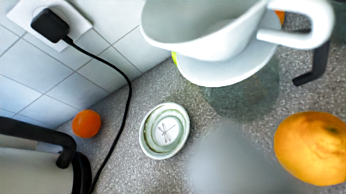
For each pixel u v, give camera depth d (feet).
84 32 0.986
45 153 1.093
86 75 1.253
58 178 1.004
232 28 0.347
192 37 0.646
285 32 0.409
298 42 0.388
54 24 0.844
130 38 1.111
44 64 1.113
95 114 1.287
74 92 1.351
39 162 0.987
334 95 0.710
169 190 0.864
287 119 0.604
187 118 0.906
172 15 0.610
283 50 0.897
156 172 0.941
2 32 0.918
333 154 0.467
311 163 0.503
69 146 1.008
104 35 1.057
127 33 1.081
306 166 0.516
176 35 0.602
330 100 0.709
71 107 1.472
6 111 1.342
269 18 0.551
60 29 0.867
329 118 0.522
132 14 1.000
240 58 0.536
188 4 0.624
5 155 0.894
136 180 0.979
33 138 0.866
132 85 1.366
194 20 0.644
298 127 0.541
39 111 1.422
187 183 0.837
